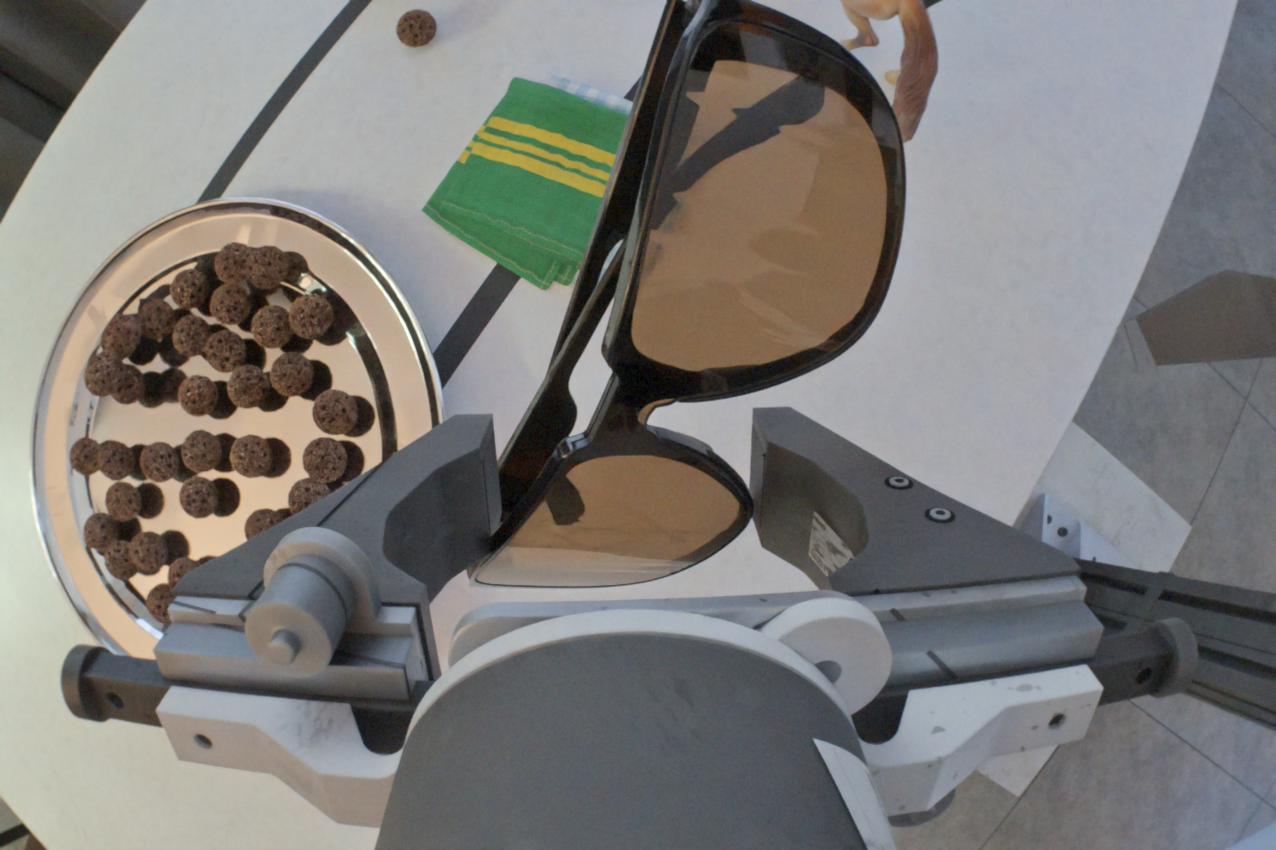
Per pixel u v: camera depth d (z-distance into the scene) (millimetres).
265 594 94
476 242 489
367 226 502
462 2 510
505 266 490
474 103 503
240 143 516
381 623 107
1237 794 1122
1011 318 465
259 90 519
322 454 463
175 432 503
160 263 500
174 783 486
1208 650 366
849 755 72
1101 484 757
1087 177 466
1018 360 462
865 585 112
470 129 501
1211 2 466
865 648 85
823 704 78
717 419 475
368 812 89
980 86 477
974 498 459
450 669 85
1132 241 461
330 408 463
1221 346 105
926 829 1185
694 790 58
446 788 64
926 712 95
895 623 107
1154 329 111
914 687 101
